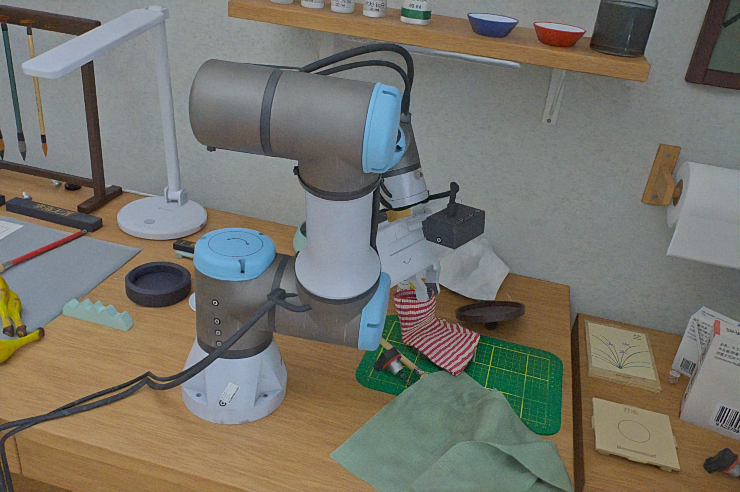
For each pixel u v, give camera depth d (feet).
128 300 3.144
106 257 3.458
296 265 2.230
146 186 4.269
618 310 3.806
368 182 1.874
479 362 2.990
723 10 2.969
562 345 3.196
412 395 2.721
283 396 2.636
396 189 2.739
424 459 2.433
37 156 4.387
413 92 3.553
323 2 3.101
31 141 4.345
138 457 2.307
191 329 2.993
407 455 2.442
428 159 3.698
